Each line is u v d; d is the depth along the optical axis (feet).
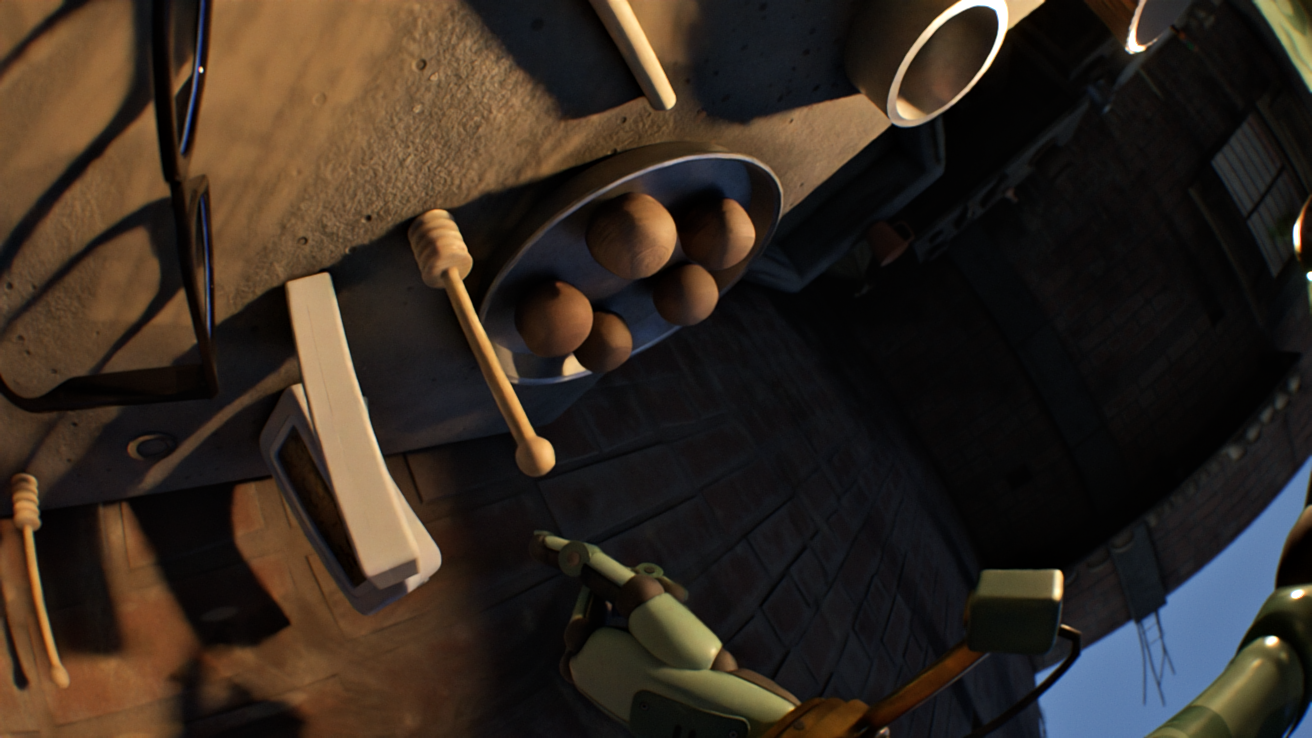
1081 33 4.690
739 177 0.851
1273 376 2.924
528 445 0.475
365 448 0.448
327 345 0.478
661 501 1.920
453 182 0.537
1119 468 5.258
